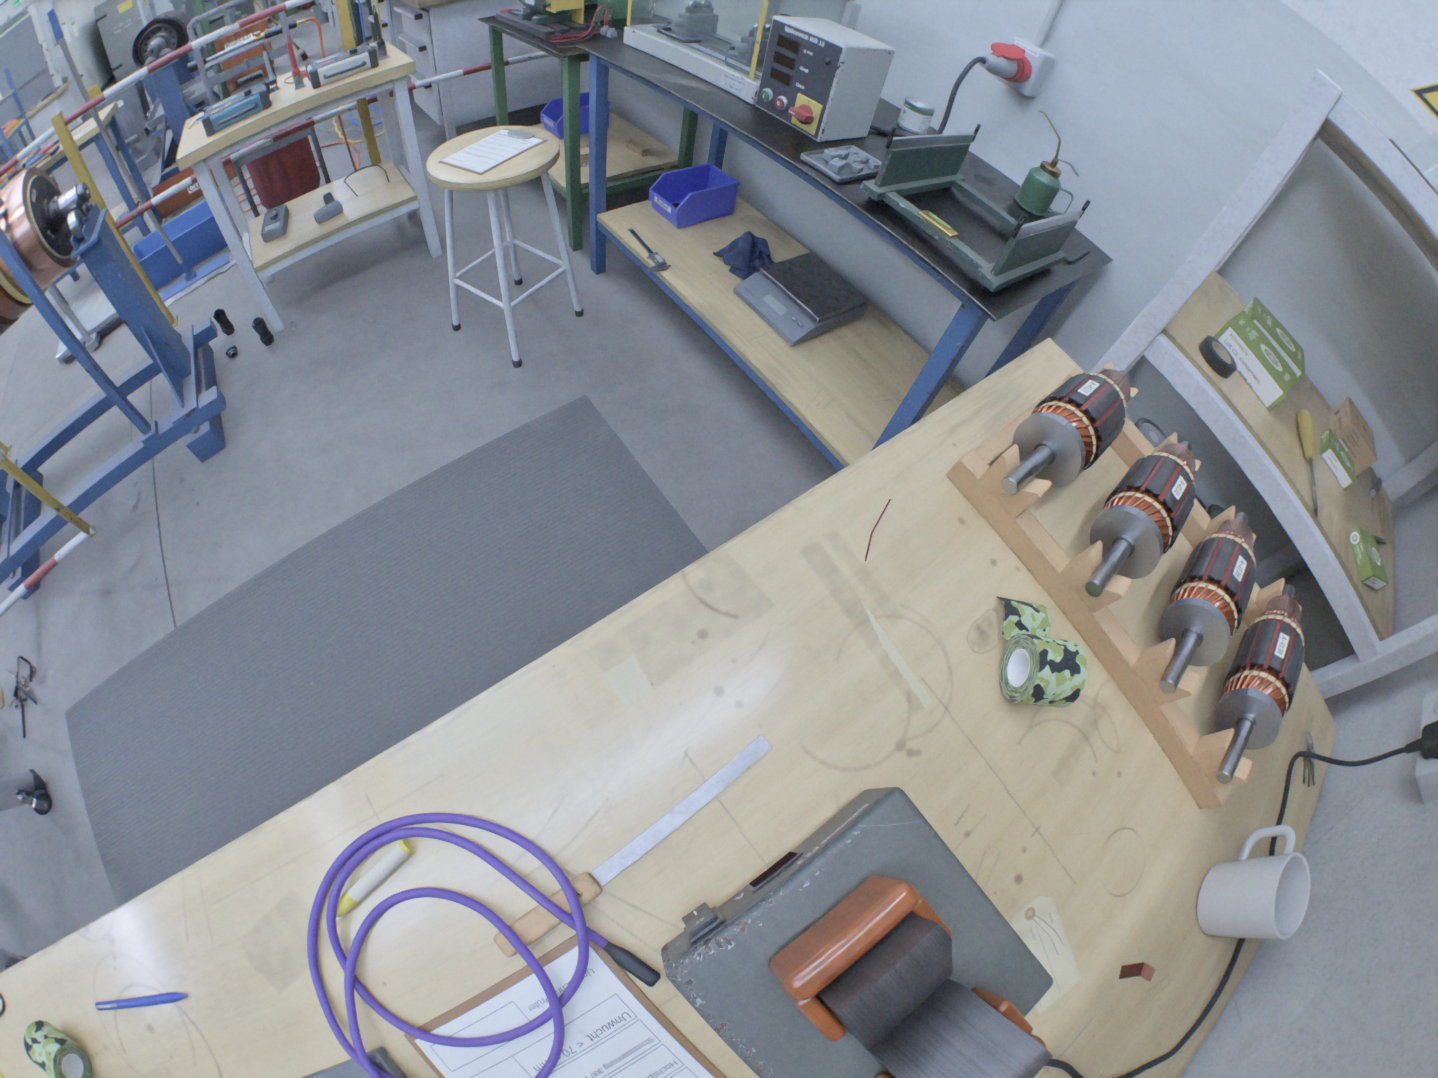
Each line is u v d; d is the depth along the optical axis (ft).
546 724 1.181
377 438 4.620
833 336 4.711
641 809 1.123
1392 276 1.350
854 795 1.185
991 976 0.831
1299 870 0.852
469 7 4.913
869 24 3.350
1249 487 2.869
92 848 2.428
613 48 3.620
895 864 0.939
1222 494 3.095
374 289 5.513
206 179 3.237
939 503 1.590
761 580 1.407
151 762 2.959
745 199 5.848
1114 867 1.126
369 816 1.019
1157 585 1.572
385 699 3.623
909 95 3.553
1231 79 1.615
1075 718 1.324
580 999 0.896
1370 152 0.637
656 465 4.833
